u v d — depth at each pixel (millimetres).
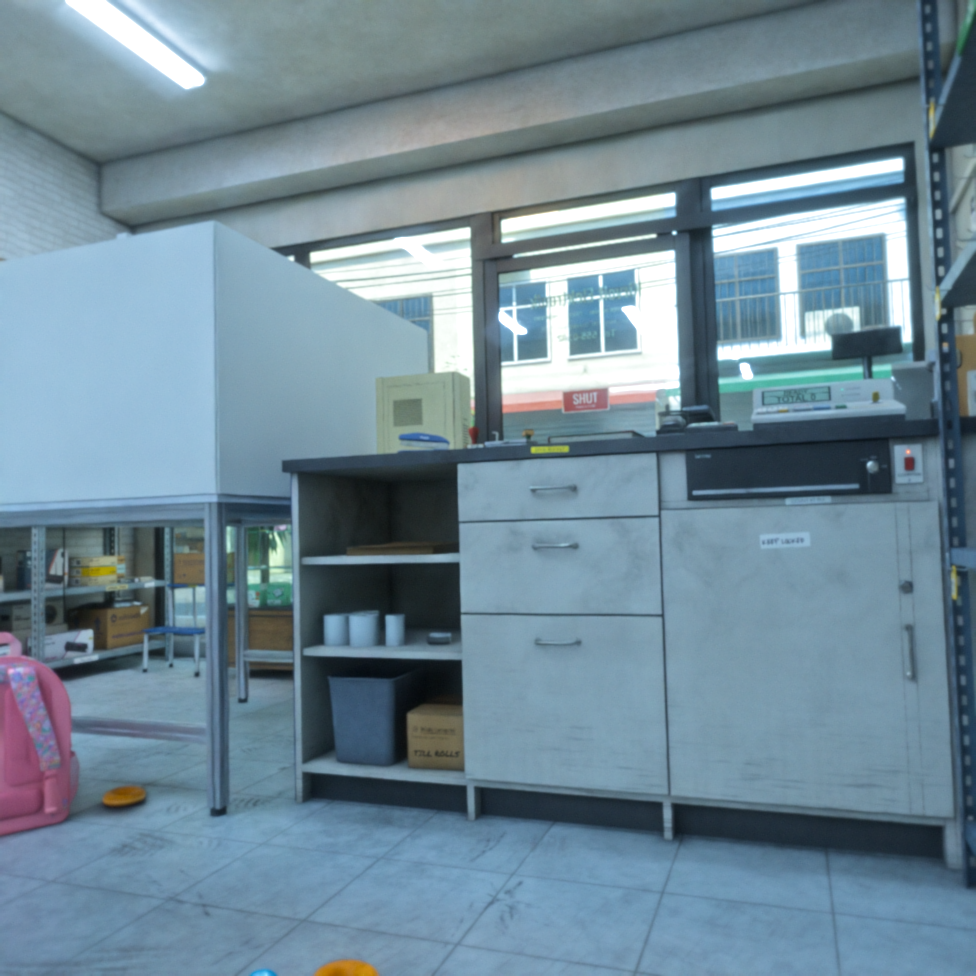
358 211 4724
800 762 1742
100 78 4122
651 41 3914
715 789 1798
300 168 4555
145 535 5155
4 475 2353
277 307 2367
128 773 2491
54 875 1735
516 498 1977
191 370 2134
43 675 2054
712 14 3735
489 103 4185
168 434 2152
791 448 1775
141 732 2169
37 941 1448
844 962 1309
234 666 4138
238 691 3527
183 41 3835
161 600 5132
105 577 4463
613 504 1897
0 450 2362
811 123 3908
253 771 2477
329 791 2190
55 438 2290
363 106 4434
